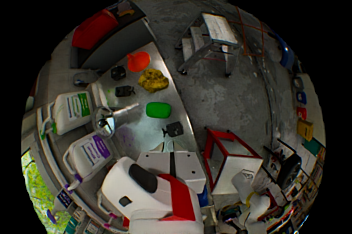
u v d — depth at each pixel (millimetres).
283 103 855
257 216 292
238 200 1941
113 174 75
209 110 1221
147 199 74
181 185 101
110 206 360
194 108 1238
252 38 454
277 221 1650
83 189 342
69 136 334
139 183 76
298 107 659
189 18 531
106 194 87
